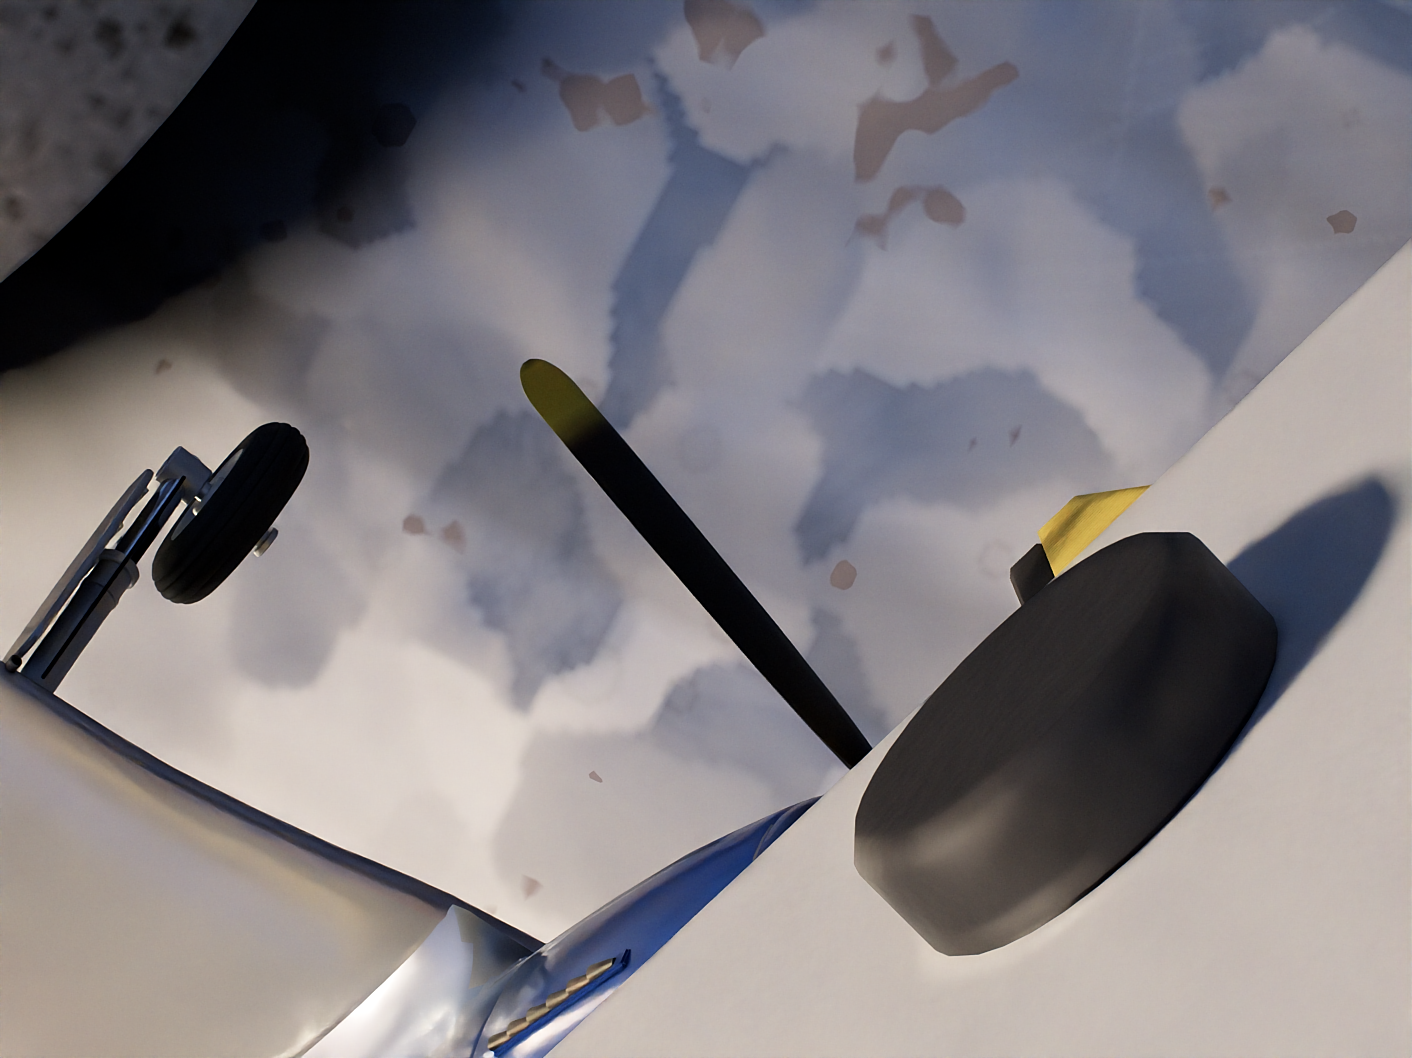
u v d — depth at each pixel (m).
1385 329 0.050
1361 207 0.220
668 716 0.229
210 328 0.246
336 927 0.149
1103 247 0.225
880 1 0.234
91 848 0.149
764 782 0.226
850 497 0.228
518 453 0.236
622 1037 0.053
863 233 0.231
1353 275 0.220
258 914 0.149
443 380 0.239
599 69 0.239
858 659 0.226
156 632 0.243
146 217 0.249
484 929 0.148
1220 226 0.223
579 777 0.231
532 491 0.235
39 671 0.149
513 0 0.242
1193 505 0.051
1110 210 0.226
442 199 0.241
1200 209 0.224
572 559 0.234
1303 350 0.053
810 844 0.053
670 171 0.236
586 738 0.231
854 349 0.230
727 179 0.235
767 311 0.232
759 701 0.228
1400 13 0.222
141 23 0.225
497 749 0.233
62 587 0.150
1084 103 0.228
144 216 0.249
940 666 0.224
